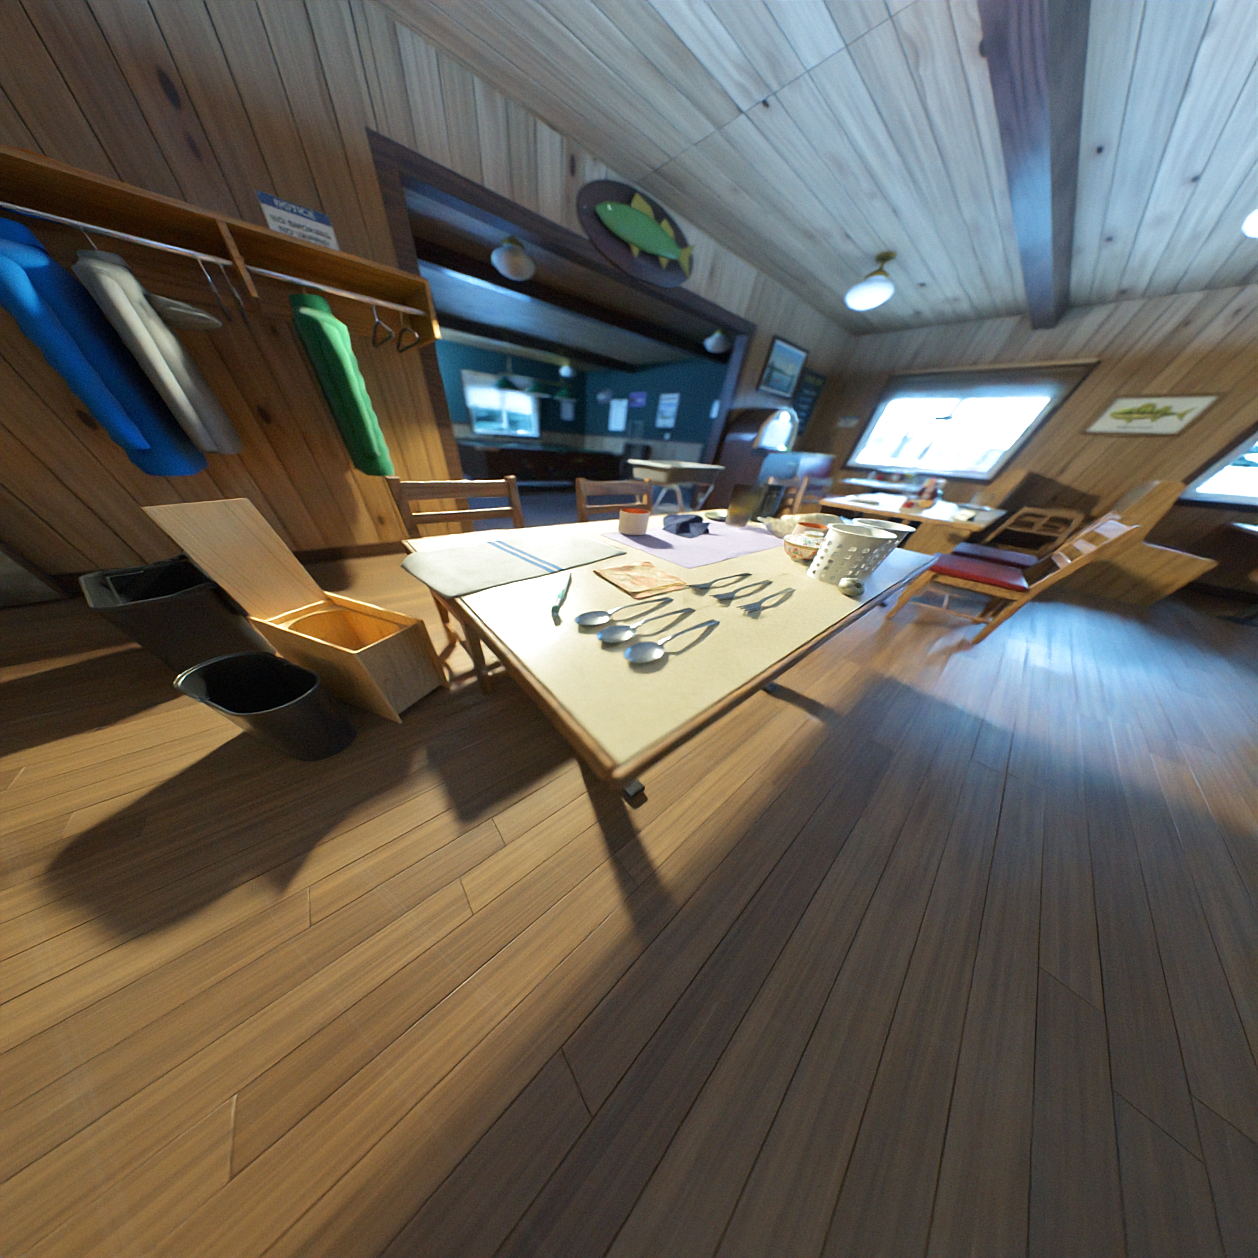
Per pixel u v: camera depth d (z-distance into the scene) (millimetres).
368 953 573
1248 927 705
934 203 1841
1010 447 3407
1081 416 3016
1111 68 1173
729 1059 502
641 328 4056
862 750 1056
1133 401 2799
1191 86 1206
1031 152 1357
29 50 929
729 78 1305
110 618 908
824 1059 509
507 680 1226
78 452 1346
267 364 1499
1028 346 3084
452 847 727
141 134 1074
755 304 2853
